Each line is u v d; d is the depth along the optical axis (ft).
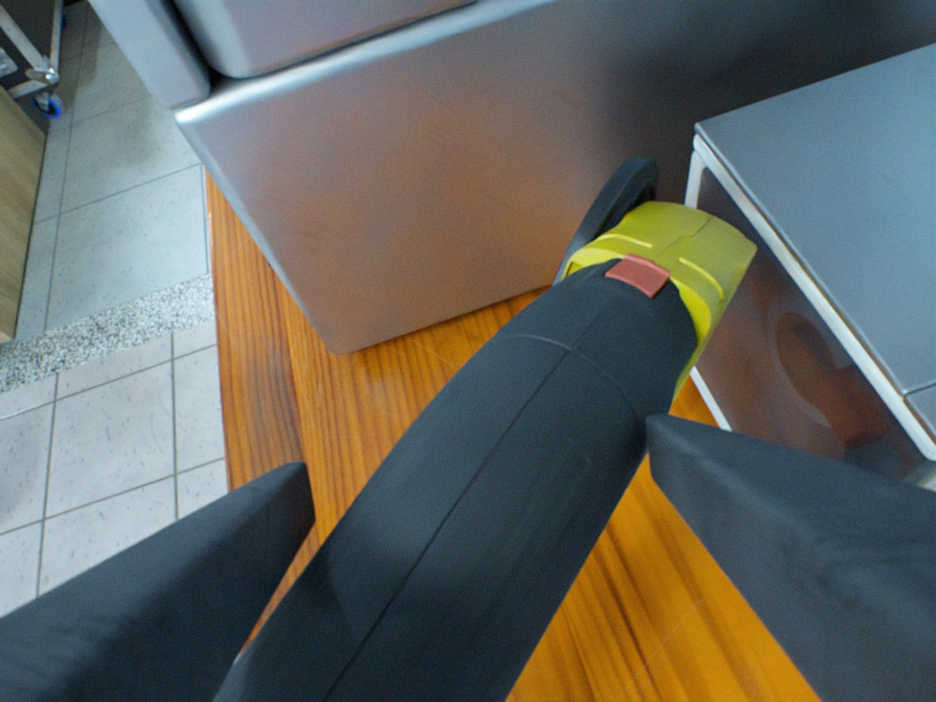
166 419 4.593
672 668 0.910
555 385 0.350
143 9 0.663
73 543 4.208
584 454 0.337
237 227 1.573
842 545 0.178
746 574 0.239
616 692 0.908
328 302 1.107
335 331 1.175
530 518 0.314
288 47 0.738
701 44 0.885
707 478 0.272
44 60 6.412
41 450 4.664
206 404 4.595
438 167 0.937
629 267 0.456
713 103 0.977
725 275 0.523
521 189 1.016
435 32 0.774
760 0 0.852
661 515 1.025
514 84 0.858
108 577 0.231
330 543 0.331
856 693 0.167
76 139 6.747
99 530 4.223
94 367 4.990
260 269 1.482
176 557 0.243
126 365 4.936
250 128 0.807
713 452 0.283
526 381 0.351
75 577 0.237
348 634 0.288
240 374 1.334
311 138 0.842
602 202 0.588
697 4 0.833
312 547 1.108
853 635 0.165
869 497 0.207
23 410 4.903
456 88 0.840
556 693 0.922
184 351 4.897
